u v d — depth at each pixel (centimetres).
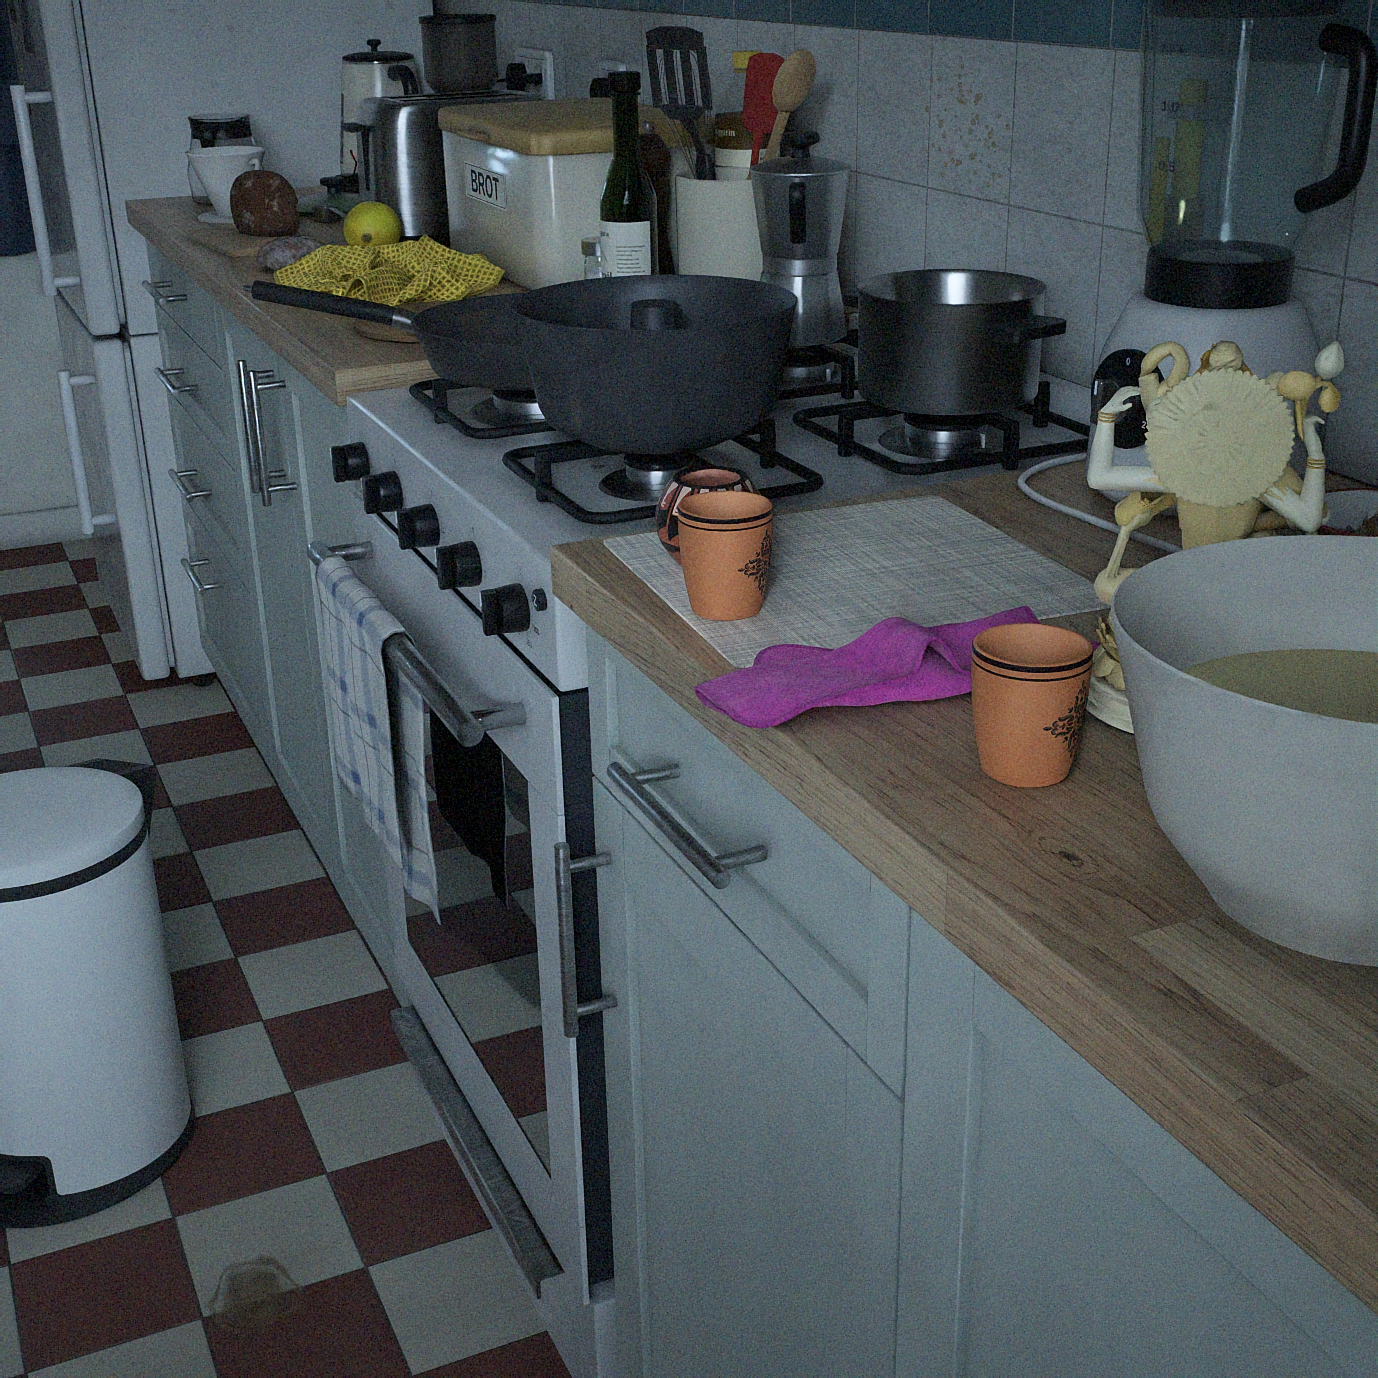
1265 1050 69.1
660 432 137.2
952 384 149.1
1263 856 71.5
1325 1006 71.8
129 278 304.5
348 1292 187.1
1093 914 78.7
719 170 203.0
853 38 193.9
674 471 145.8
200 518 301.4
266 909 260.8
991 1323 93.8
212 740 315.9
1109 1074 73.4
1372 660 84.7
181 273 272.5
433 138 243.7
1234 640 85.5
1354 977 73.7
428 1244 193.7
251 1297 186.6
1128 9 152.2
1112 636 97.3
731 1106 123.2
